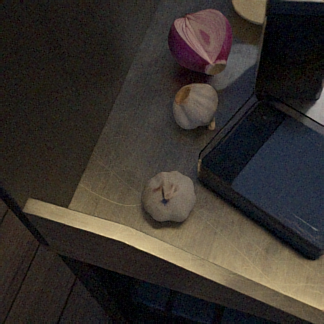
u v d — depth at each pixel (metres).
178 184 0.445
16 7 0.310
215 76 0.552
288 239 0.446
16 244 1.471
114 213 0.480
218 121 0.523
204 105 0.482
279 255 0.449
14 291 1.403
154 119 0.530
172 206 0.443
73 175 0.477
